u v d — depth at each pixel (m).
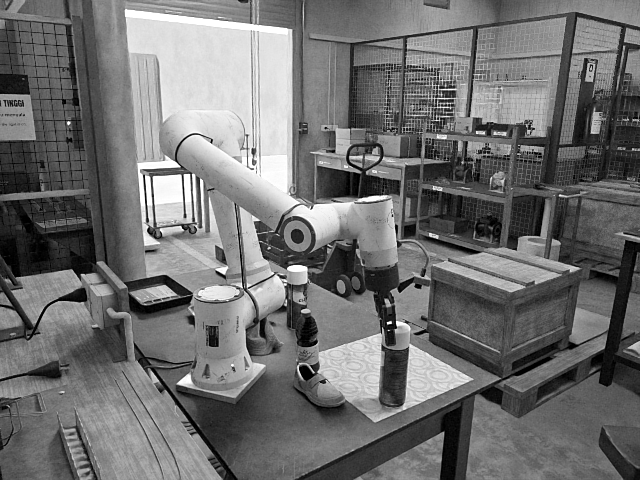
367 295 3.957
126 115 2.374
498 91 7.927
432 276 2.753
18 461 0.811
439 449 2.186
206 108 13.212
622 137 7.265
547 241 4.145
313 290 1.814
